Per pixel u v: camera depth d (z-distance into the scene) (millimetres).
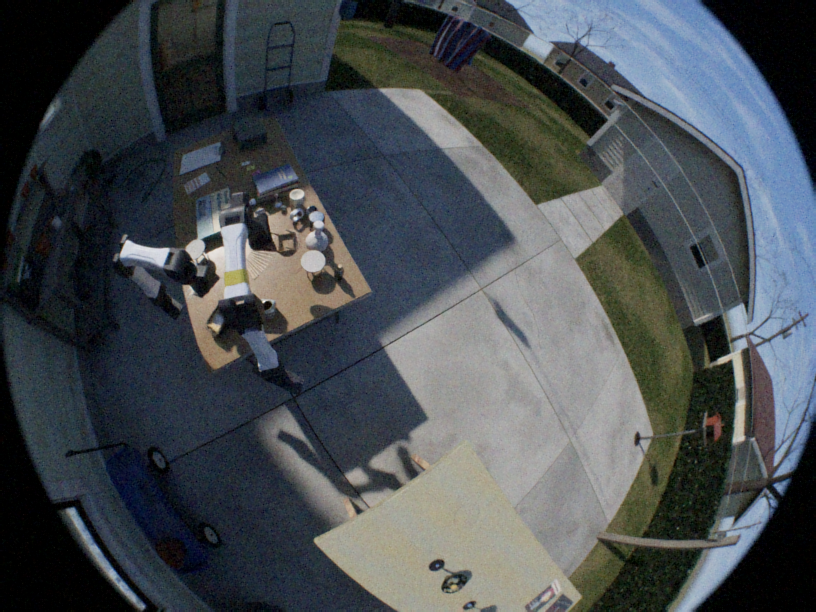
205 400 1229
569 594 697
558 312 2511
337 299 1032
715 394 2744
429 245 2237
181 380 1199
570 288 2739
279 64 1930
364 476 1411
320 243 1017
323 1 1333
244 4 847
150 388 1067
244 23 1099
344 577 1031
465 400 1830
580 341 2491
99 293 882
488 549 788
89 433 503
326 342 1662
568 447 1966
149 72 754
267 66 1856
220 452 1143
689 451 2410
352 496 1332
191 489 938
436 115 3265
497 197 2867
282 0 1068
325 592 919
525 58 6880
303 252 1053
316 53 2060
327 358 1627
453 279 2187
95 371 826
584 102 6354
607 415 2282
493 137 3487
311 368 1567
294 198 1023
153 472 838
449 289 2137
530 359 2163
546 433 1945
